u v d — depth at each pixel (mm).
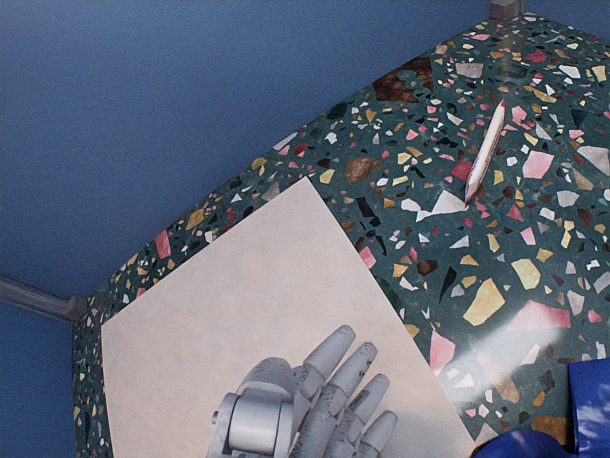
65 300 499
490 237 247
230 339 324
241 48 324
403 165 336
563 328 174
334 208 351
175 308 388
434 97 366
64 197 352
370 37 375
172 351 352
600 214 193
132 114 324
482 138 301
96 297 510
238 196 442
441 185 300
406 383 221
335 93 432
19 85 220
